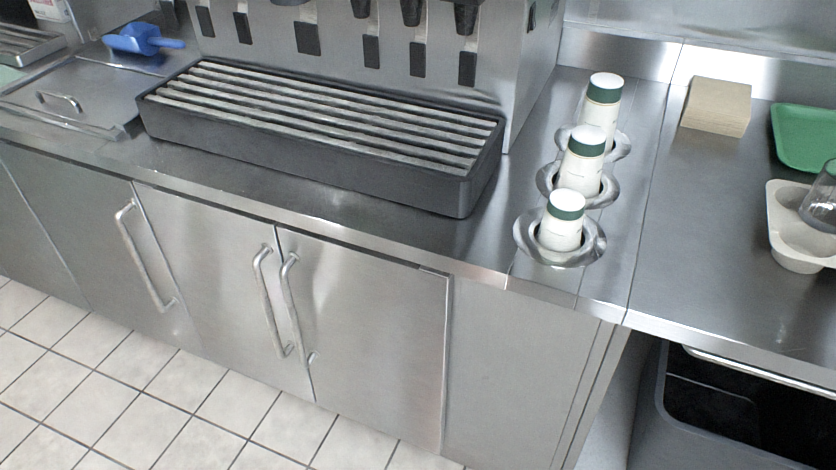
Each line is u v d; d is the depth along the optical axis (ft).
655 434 3.861
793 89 4.133
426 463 5.217
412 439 4.759
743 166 3.618
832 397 2.575
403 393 4.323
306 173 3.522
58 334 6.388
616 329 3.129
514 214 3.285
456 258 3.017
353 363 4.346
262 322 4.530
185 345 5.482
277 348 4.327
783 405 4.508
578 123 3.749
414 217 3.275
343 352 4.301
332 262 3.620
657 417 3.785
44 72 4.587
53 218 4.891
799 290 2.820
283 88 3.886
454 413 4.420
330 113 3.664
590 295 2.810
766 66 4.110
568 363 3.471
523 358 3.622
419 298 3.486
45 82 4.484
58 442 5.412
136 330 6.347
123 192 4.132
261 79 4.024
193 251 4.261
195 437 5.435
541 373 3.645
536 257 3.009
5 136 4.162
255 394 5.781
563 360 3.472
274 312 4.346
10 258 5.927
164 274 4.701
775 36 4.082
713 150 3.758
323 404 5.043
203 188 3.549
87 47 4.916
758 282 2.864
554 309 3.219
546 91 4.393
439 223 3.233
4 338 6.353
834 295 2.793
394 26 3.476
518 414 4.058
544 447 4.197
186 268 4.477
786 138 3.839
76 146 3.879
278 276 3.993
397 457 5.263
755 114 4.099
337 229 3.260
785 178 3.517
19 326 6.480
